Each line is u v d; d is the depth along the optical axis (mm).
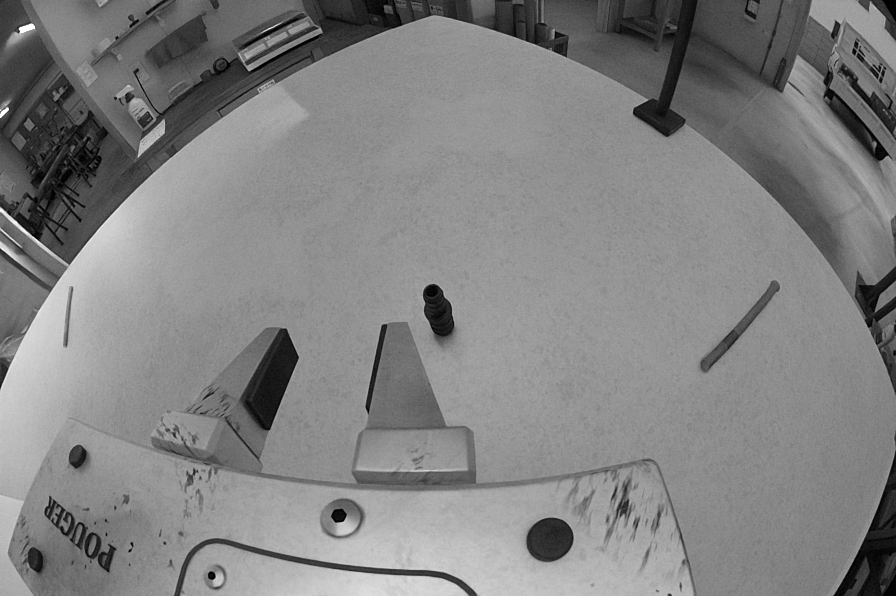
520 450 214
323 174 376
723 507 155
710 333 220
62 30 413
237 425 72
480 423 228
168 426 63
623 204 290
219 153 466
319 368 267
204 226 382
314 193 363
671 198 285
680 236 264
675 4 2175
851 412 129
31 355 383
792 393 172
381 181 351
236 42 950
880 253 771
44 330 400
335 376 261
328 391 256
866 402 120
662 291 245
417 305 278
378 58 517
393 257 303
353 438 237
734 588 113
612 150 325
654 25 1961
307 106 471
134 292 360
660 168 304
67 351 349
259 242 344
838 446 124
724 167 293
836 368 159
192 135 1292
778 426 166
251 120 496
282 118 470
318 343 277
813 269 211
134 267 385
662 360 221
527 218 299
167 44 844
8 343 815
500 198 314
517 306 263
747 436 174
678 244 261
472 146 355
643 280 253
